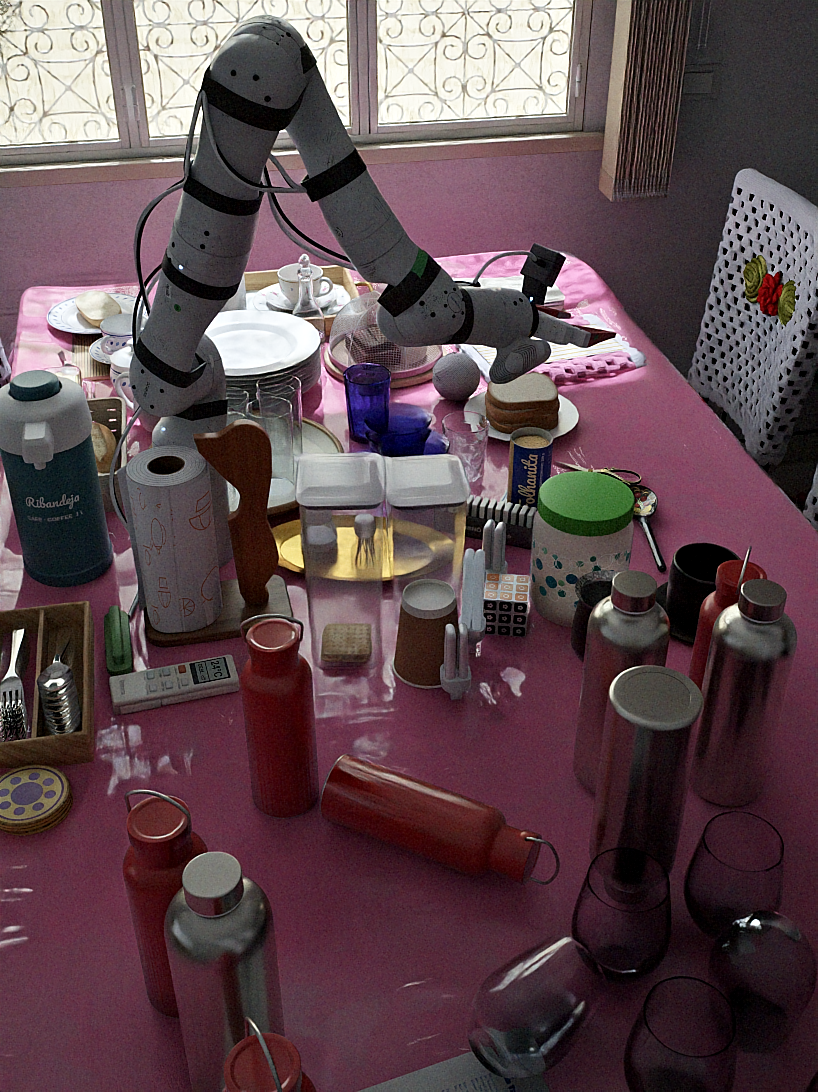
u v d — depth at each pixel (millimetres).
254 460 1461
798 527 1733
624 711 1051
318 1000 1115
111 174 2549
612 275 2967
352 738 1397
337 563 1675
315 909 1199
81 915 1191
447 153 2677
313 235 2749
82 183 2576
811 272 2233
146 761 1365
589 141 2731
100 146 2549
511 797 1323
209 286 1372
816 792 1330
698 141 2819
